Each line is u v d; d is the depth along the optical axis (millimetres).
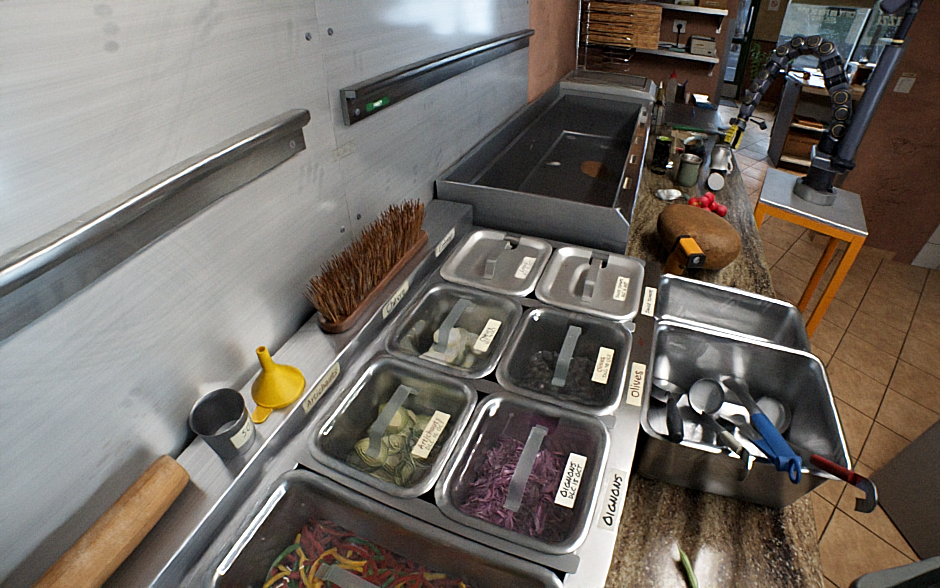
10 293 255
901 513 1259
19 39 233
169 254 390
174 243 392
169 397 419
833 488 1426
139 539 338
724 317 889
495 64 1056
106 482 357
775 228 3045
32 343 281
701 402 761
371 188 699
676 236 1064
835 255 2743
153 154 347
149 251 367
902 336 2056
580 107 1685
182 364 430
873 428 1616
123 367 362
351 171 639
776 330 843
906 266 2609
